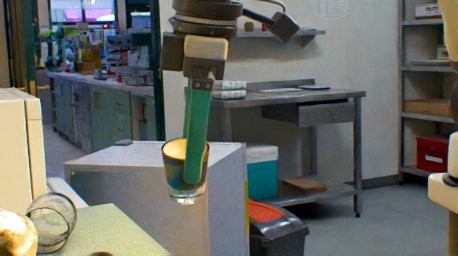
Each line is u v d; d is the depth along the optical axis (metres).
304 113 3.785
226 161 1.939
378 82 4.761
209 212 1.776
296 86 4.415
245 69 4.241
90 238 0.993
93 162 1.892
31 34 2.712
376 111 4.784
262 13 4.251
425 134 5.033
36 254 0.924
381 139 4.836
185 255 1.808
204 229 1.778
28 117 1.213
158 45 3.958
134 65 6.116
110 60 13.059
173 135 4.061
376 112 4.785
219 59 0.563
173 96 4.031
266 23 0.598
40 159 1.232
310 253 3.408
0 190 1.205
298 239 2.472
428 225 3.845
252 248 2.405
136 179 1.821
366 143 4.775
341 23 4.549
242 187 2.129
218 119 4.193
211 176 1.792
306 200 3.861
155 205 1.814
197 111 0.574
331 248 3.478
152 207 1.818
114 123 5.444
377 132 4.811
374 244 3.522
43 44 12.785
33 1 12.612
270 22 0.599
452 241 0.803
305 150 4.533
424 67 4.550
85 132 6.587
